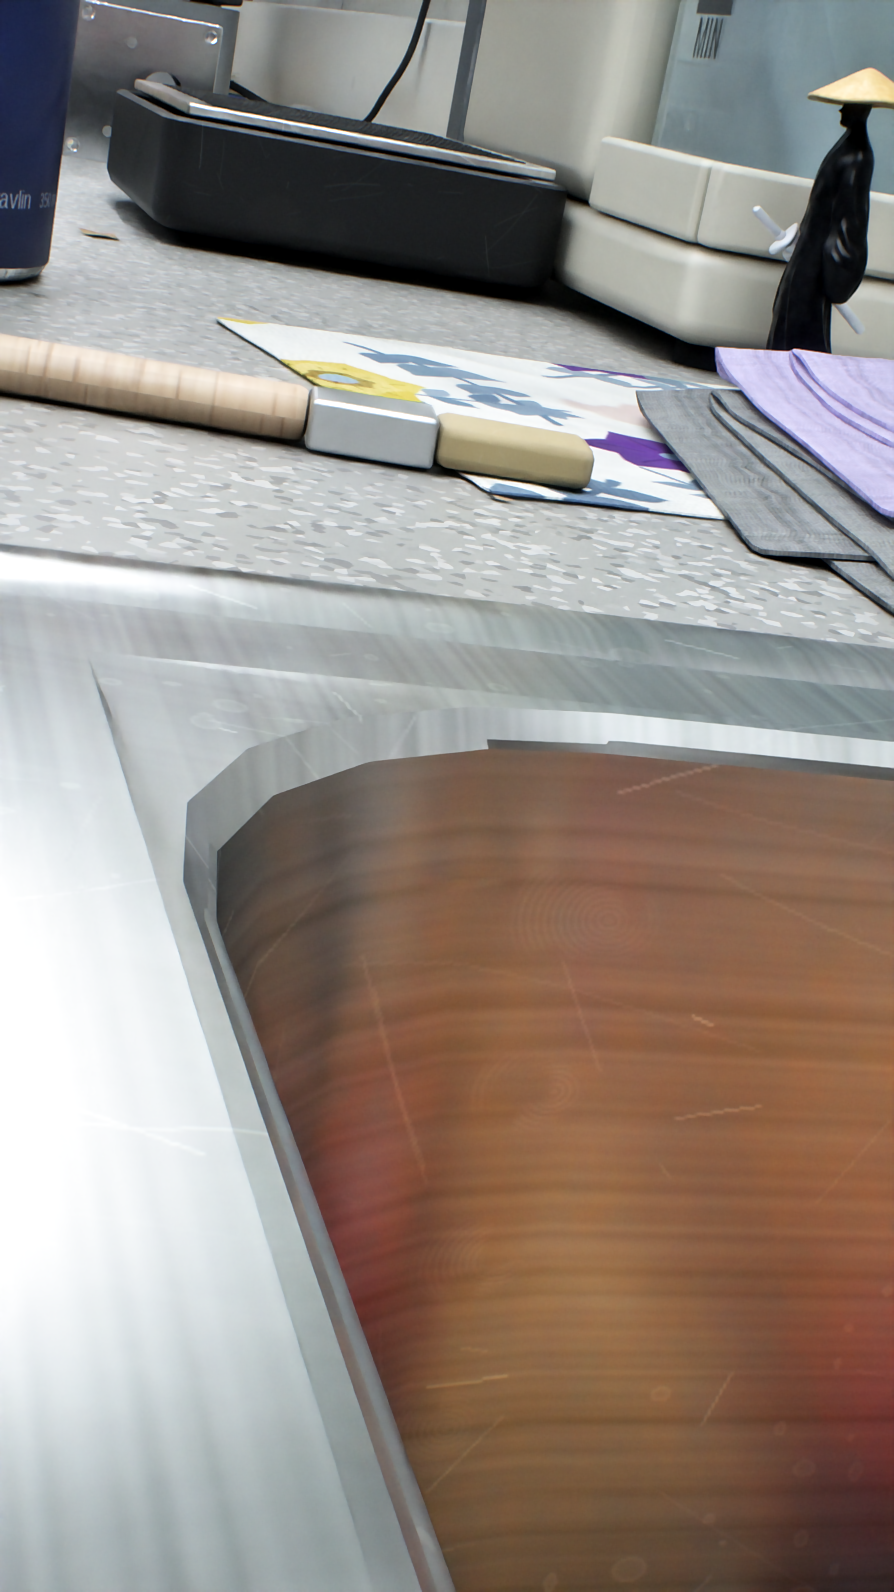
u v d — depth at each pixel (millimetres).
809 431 365
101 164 818
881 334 528
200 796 161
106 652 191
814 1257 226
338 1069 194
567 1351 220
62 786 156
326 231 577
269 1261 100
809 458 353
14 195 421
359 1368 97
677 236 521
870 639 267
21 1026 119
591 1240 217
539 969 206
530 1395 221
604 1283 219
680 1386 226
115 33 814
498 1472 222
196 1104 114
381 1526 84
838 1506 236
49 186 434
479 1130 208
